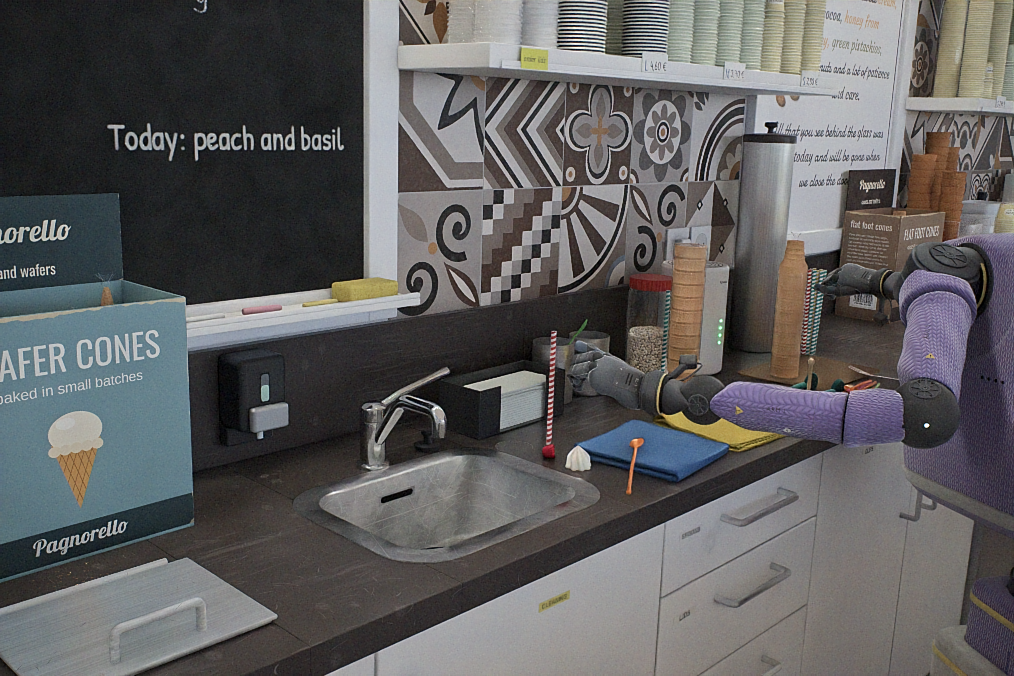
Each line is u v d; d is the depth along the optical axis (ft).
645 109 7.018
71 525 3.838
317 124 5.055
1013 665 5.338
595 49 5.394
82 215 4.199
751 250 7.665
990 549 8.641
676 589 5.125
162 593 3.572
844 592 6.674
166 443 4.076
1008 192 11.955
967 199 11.693
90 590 3.578
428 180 5.692
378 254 5.414
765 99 7.971
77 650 3.181
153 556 3.932
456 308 6.025
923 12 9.978
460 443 5.410
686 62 6.086
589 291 6.826
